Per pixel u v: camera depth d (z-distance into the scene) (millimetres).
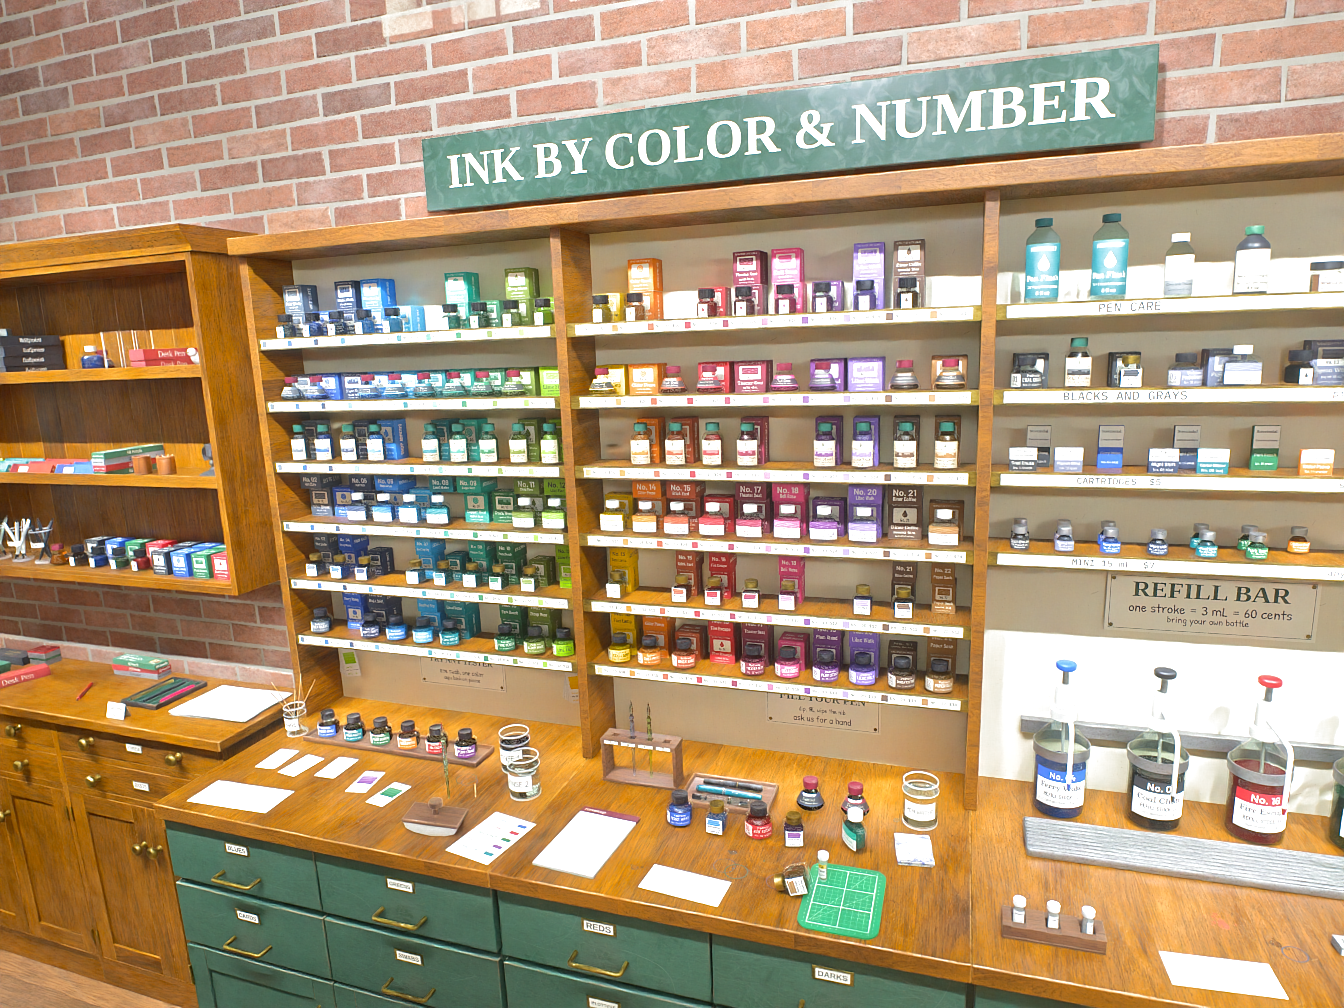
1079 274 1543
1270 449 1462
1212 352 1447
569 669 1904
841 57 1631
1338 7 1367
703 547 1739
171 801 1803
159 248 1997
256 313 2002
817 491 1784
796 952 1364
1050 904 1296
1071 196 1522
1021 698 1730
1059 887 1420
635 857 1553
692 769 1866
